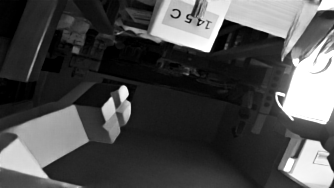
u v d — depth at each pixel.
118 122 0.078
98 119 0.066
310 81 0.247
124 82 6.741
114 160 4.219
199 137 7.340
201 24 0.247
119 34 4.240
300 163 5.227
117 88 0.072
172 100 7.052
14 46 0.360
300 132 0.254
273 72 2.426
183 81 6.902
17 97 5.328
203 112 7.240
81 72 4.957
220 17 0.252
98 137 0.072
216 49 1.104
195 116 7.223
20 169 0.050
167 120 7.118
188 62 2.290
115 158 4.332
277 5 0.250
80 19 3.507
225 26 0.756
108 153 4.505
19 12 0.379
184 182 3.940
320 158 5.282
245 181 4.608
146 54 5.951
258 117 2.479
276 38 0.567
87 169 3.558
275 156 4.289
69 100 0.065
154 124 7.079
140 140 5.999
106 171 3.662
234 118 6.473
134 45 4.870
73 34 3.979
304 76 0.256
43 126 0.059
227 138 6.473
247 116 2.314
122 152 4.762
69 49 4.009
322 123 0.232
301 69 0.265
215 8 0.246
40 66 0.400
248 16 0.310
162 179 3.867
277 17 0.286
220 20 0.253
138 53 4.910
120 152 4.733
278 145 4.318
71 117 0.064
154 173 4.051
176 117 7.143
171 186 3.665
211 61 2.321
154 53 6.025
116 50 5.842
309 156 5.236
